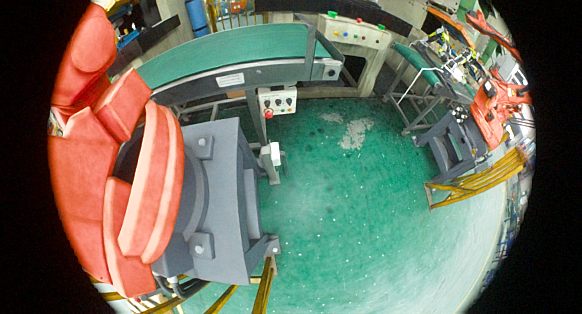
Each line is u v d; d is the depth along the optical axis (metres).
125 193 0.124
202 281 0.251
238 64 0.420
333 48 0.476
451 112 0.721
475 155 0.468
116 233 0.065
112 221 0.068
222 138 0.493
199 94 0.447
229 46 0.498
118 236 0.067
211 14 1.707
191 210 0.310
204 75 0.388
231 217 0.361
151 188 0.147
